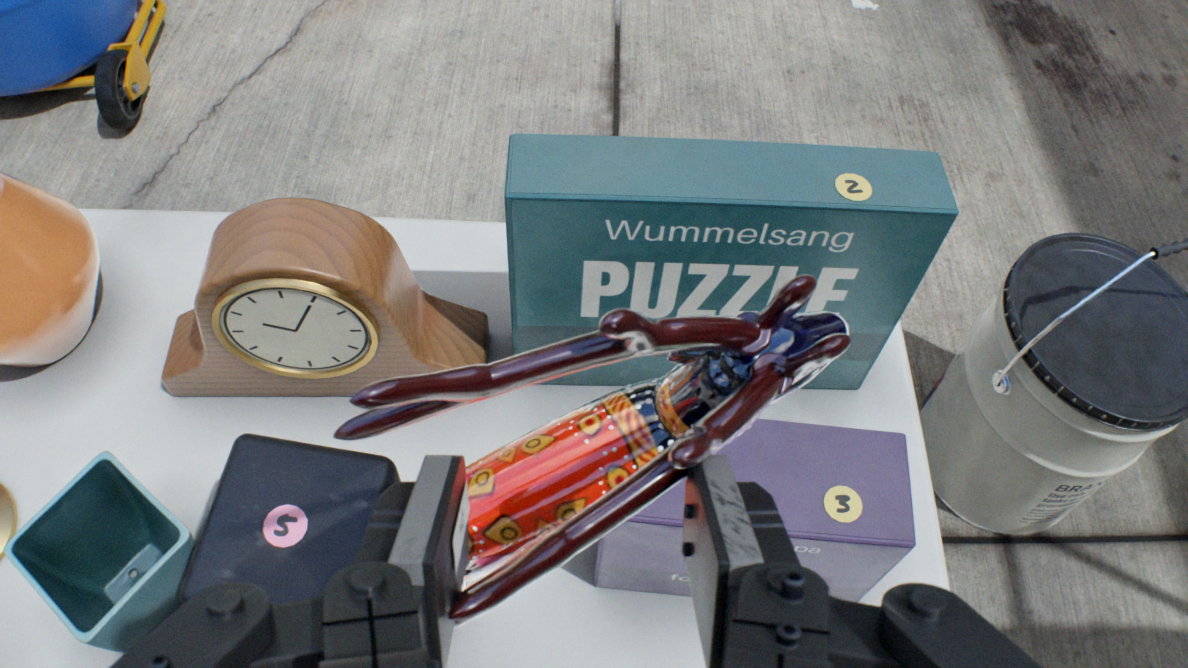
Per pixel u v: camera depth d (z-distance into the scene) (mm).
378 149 1803
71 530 486
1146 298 1145
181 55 1979
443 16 2082
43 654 495
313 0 2114
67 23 1691
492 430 606
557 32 2057
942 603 106
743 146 492
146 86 1843
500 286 678
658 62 2004
